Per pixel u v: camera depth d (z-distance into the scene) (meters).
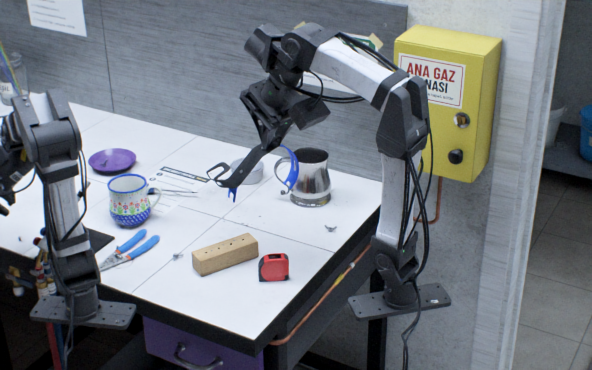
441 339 2.326
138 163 2.273
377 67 1.546
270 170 2.235
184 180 2.192
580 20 3.728
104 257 1.896
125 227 2.002
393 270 1.662
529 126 1.926
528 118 1.919
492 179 2.019
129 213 1.968
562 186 3.724
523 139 1.937
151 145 2.363
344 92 2.111
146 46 2.361
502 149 1.972
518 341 2.841
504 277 2.124
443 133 1.900
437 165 1.944
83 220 2.029
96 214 2.052
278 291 1.785
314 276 1.829
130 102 2.486
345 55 1.556
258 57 1.656
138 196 1.963
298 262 1.875
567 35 3.784
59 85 2.602
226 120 2.337
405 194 1.558
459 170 1.922
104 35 2.424
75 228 1.620
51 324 1.900
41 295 1.854
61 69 2.567
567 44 3.802
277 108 1.707
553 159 3.640
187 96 2.368
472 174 1.917
